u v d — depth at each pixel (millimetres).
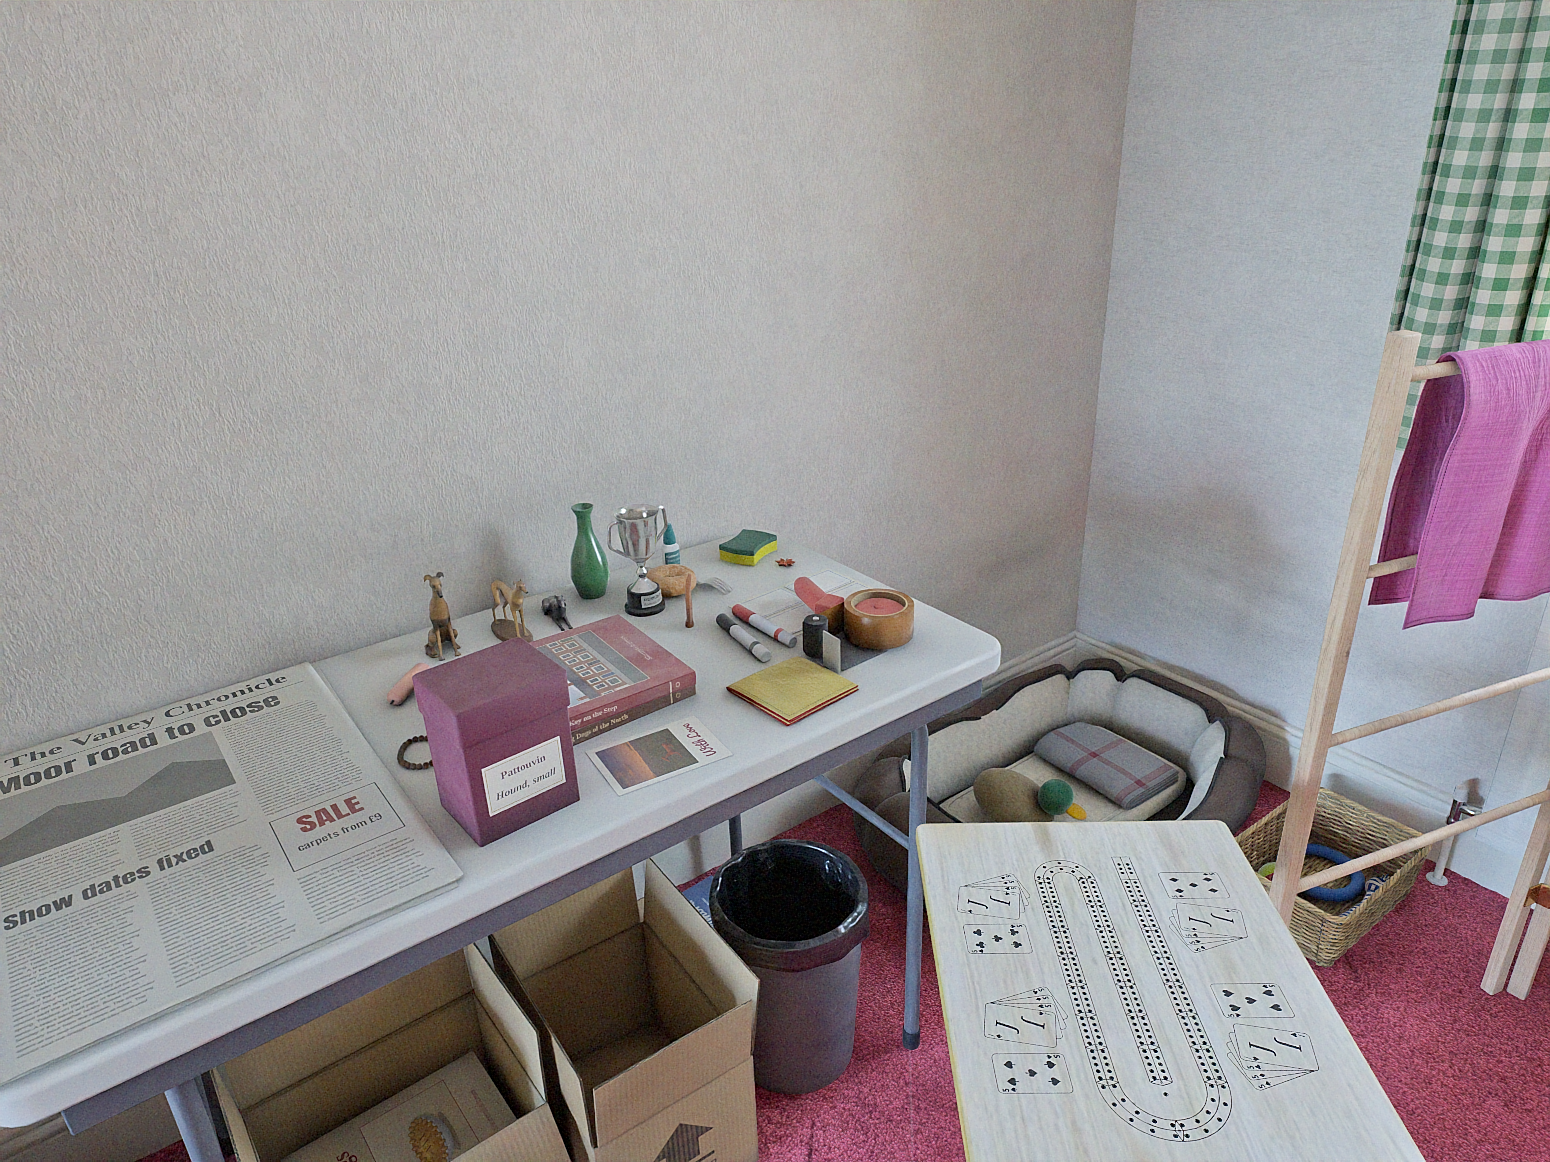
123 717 1390
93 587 1320
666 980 1684
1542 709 1786
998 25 1923
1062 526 2542
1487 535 1243
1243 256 2087
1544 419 1244
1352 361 1972
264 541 1428
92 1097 880
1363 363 1956
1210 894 1135
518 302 1538
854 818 2114
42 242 1180
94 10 1144
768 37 1648
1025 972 1043
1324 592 2141
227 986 929
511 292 1527
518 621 1583
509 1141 1332
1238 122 2022
